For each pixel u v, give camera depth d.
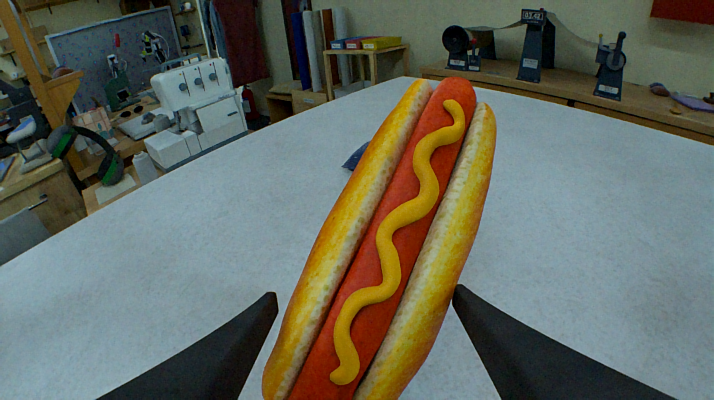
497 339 0.068
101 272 0.297
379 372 0.088
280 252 0.307
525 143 0.465
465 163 0.108
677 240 0.248
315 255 0.107
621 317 0.195
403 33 1.946
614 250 0.254
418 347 0.094
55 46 1.992
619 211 0.301
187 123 0.877
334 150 0.493
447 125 0.107
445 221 0.101
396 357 0.089
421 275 0.096
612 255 0.250
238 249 0.316
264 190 0.411
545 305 0.220
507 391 0.059
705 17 0.782
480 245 0.288
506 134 0.499
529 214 0.317
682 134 0.774
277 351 0.094
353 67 2.397
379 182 0.108
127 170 0.893
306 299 0.097
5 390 0.172
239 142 0.573
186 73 0.762
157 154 0.764
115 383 0.188
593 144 0.451
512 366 0.058
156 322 0.240
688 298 0.192
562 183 0.361
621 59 0.835
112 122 1.326
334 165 0.450
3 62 2.706
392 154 0.110
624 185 0.343
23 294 0.269
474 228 0.111
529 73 1.121
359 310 0.091
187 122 0.873
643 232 0.267
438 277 0.097
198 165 0.508
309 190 0.400
